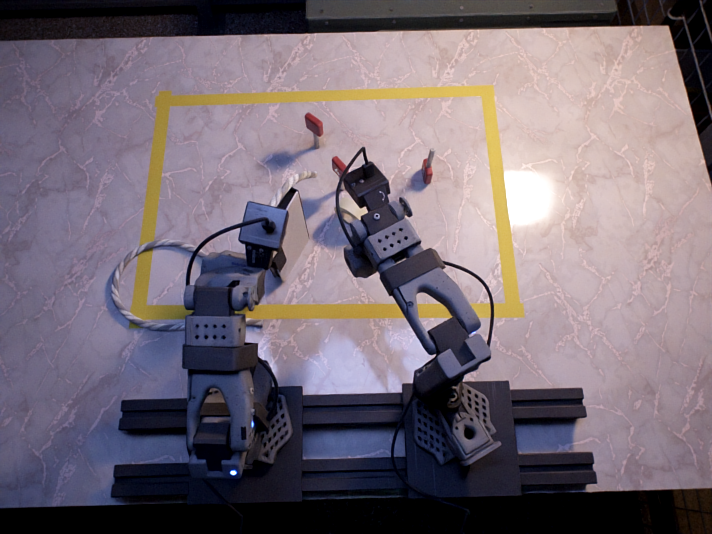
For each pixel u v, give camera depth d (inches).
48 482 29.36
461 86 37.67
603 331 32.00
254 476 27.73
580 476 27.91
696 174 35.38
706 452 29.77
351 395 29.27
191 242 33.92
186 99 37.38
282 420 28.02
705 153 37.93
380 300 32.65
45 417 30.48
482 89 37.57
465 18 44.13
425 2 44.20
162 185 35.22
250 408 20.22
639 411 30.49
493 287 32.90
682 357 31.48
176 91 37.61
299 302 32.63
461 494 27.42
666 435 30.07
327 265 33.39
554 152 35.94
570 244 33.80
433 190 35.05
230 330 19.64
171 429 29.68
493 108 37.06
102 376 31.22
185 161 35.80
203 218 34.45
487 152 35.96
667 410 30.51
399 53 38.61
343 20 43.98
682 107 37.07
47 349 31.74
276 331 32.05
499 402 28.90
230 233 34.11
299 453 28.09
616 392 30.84
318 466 28.10
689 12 57.25
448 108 37.09
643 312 32.37
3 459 29.75
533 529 54.98
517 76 37.94
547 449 29.85
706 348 31.65
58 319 32.32
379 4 44.15
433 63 38.32
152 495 27.68
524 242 33.85
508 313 32.35
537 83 37.74
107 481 29.37
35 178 35.42
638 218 34.37
